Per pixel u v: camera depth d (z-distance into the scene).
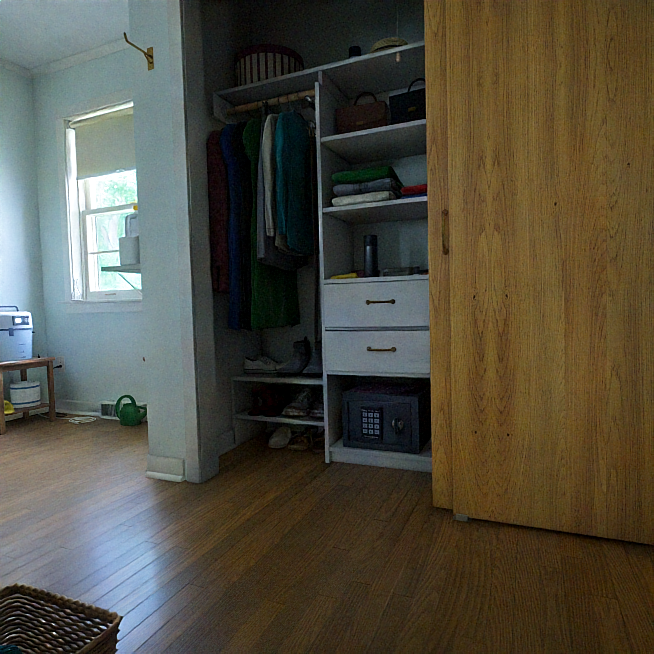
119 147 3.142
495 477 1.512
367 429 2.090
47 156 3.347
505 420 1.491
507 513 1.504
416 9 2.281
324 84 2.135
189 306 1.917
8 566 1.354
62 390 3.419
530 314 1.445
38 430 2.902
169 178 1.942
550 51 1.384
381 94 2.351
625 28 1.308
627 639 0.999
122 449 2.459
